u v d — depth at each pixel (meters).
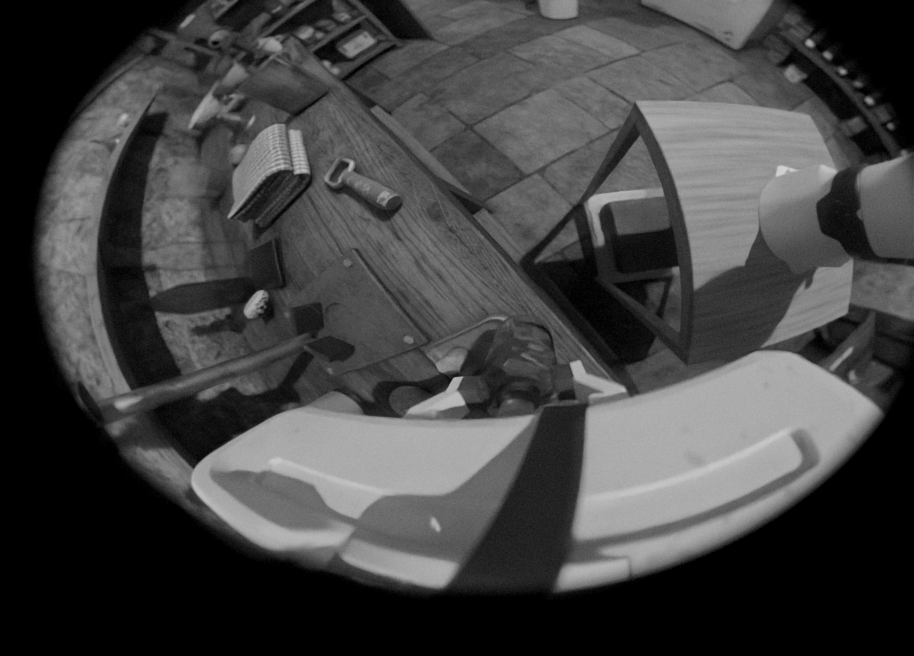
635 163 0.933
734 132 0.188
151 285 0.255
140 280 0.230
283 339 0.357
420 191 0.260
